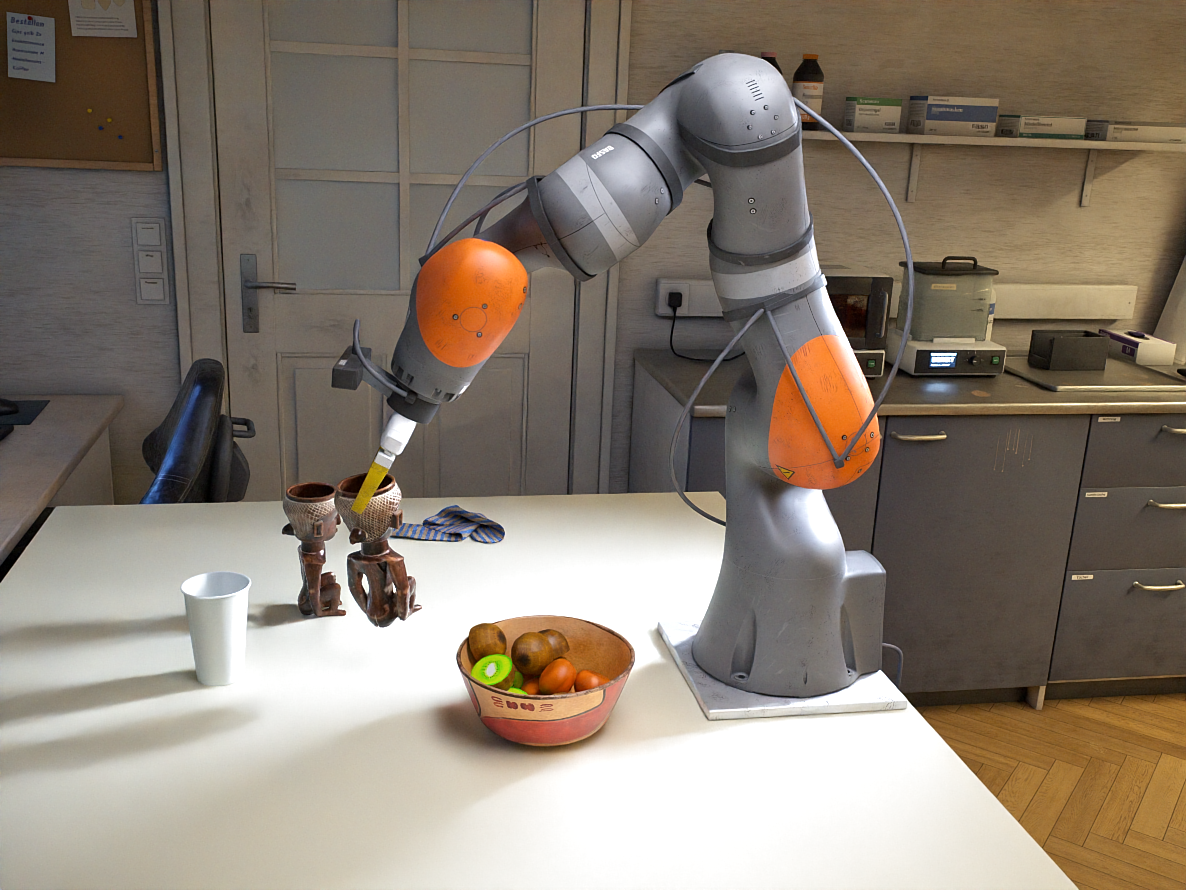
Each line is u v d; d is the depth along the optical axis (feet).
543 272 10.752
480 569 6.631
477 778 4.601
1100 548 10.205
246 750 4.729
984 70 10.988
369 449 10.939
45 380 10.216
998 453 9.755
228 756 4.682
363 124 10.162
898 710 5.273
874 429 4.962
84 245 9.966
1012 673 10.406
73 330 10.142
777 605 5.226
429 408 4.808
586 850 4.191
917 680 10.243
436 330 4.598
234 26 9.705
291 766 4.631
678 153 4.751
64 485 10.362
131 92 9.666
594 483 11.371
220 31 9.696
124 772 4.549
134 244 10.019
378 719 5.001
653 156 4.619
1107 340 10.816
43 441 8.869
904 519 9.768
